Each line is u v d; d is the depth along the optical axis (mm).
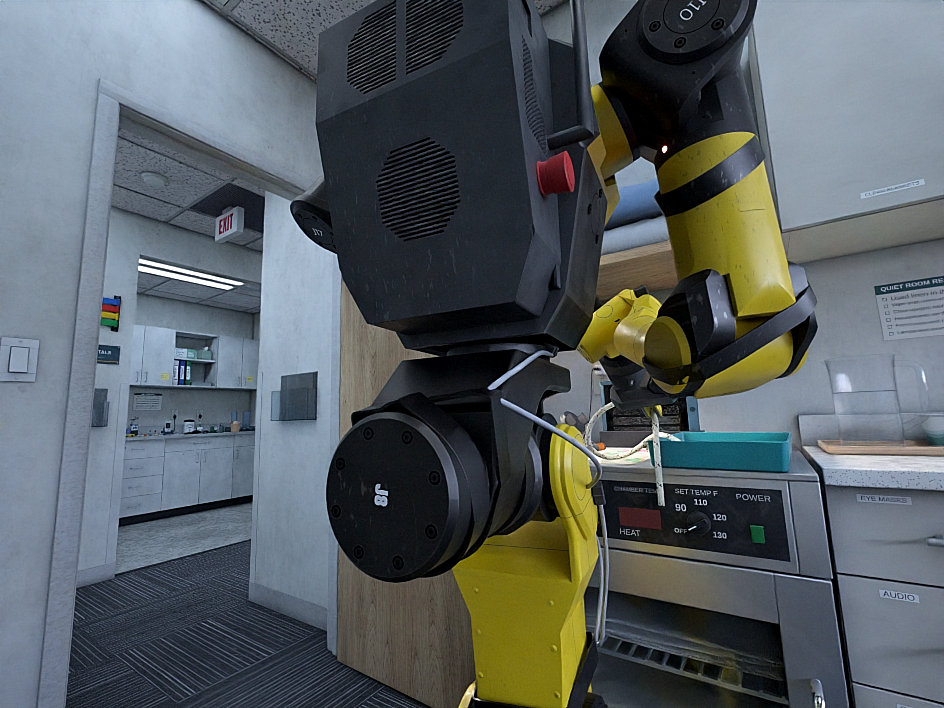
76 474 1185
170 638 2058
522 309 367
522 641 457
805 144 936
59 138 1240
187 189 2913
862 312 1092
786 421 1157
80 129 1282
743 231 371
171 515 4767
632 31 379
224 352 5585
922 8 850
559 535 502
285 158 1858
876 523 711
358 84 384
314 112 2015
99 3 1355
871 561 710
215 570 2988
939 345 1009
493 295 348
